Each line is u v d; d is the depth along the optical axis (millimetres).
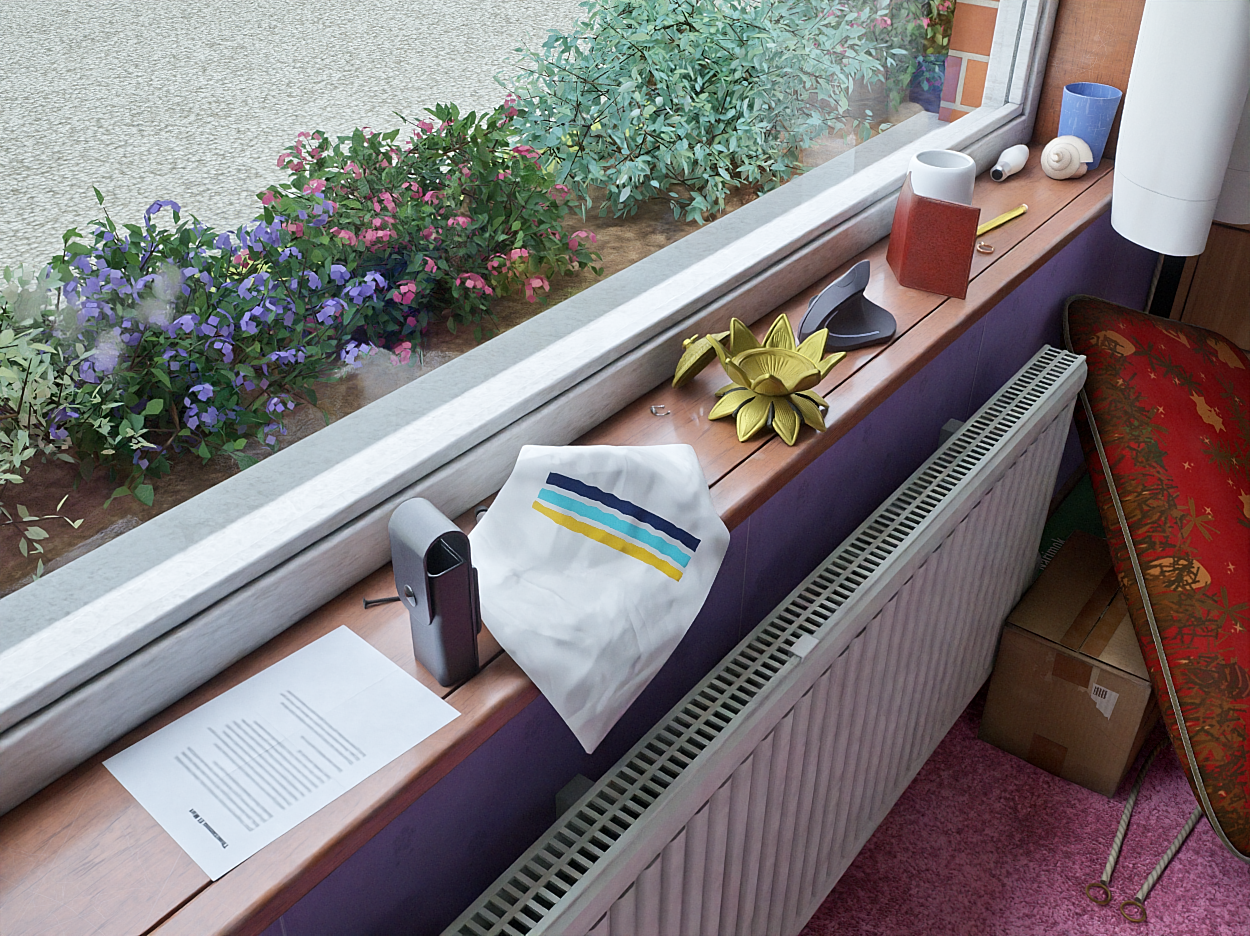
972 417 1396
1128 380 1592
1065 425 1544
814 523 1224
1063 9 1647
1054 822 1639
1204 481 1554
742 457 1038
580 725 825
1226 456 1605
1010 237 1456
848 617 1109
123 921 646
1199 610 1477
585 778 985
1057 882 1557
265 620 821
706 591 914
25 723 699
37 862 677
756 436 1067
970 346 1435
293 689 794
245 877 671
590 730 830
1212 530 1523
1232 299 2022
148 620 752
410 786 735
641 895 934
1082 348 1613
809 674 1063
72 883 666
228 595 798
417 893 851
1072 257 1664
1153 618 1490
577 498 886
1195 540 1509
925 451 1436
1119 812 1657
